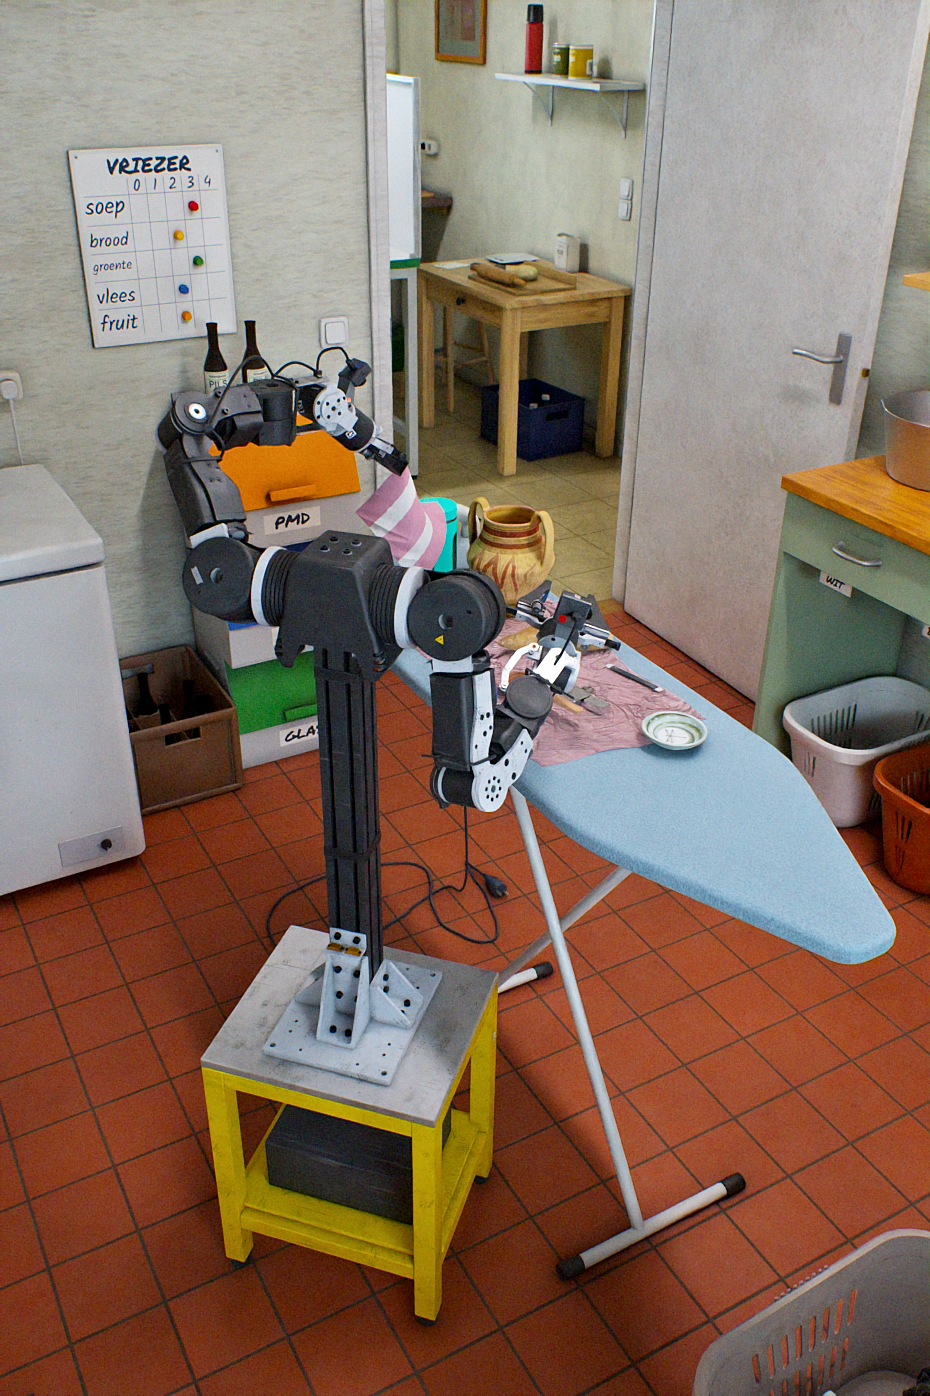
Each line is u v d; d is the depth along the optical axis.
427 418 5.948
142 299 2.981
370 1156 1.935
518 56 5.608
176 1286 2.011
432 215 6.633
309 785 3.281
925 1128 2.310
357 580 1.482
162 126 2.846
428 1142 1.744
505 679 1.636
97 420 3.068
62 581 2.549
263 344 3.193
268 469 3.022
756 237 3.234
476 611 1.467
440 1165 1.801
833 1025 2.539
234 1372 1.888
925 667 3.284
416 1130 1.740
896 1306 1.852
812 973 2.673
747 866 1.566
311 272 3.172
